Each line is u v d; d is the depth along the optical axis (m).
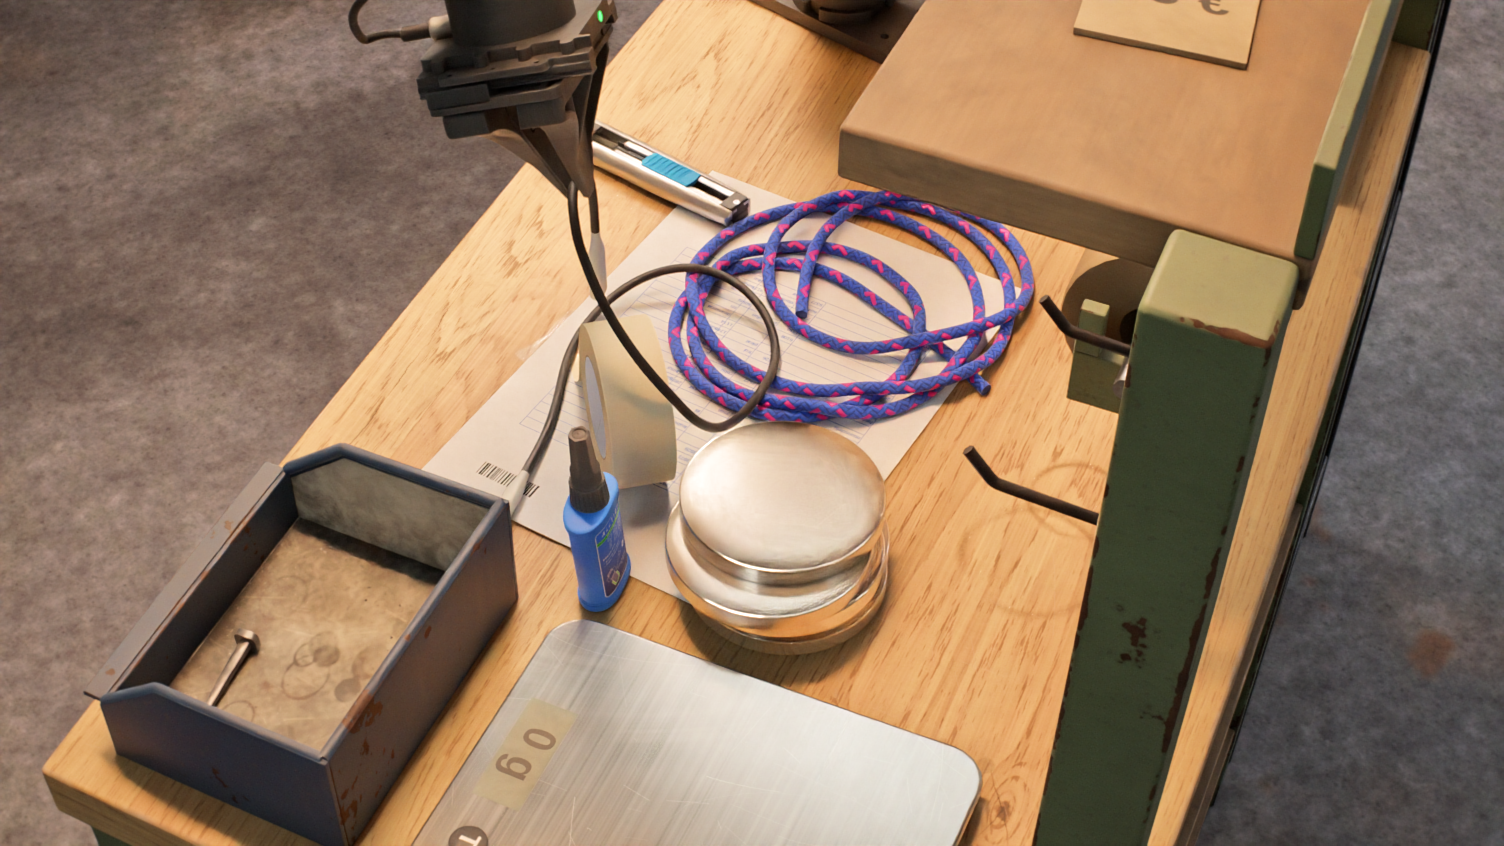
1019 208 0.549
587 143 1.020
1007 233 1.232
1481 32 3.013
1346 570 2.254
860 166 0.562
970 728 0.987
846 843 0.919
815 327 1.181
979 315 1.178
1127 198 0.537
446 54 0.926
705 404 1.136
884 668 1.012
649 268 1.215
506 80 0.914
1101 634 0.590
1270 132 0.559
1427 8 1.378
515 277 1.210
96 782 0.953
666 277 1.209
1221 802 2.036
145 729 0.933
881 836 0.922
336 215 2.659
